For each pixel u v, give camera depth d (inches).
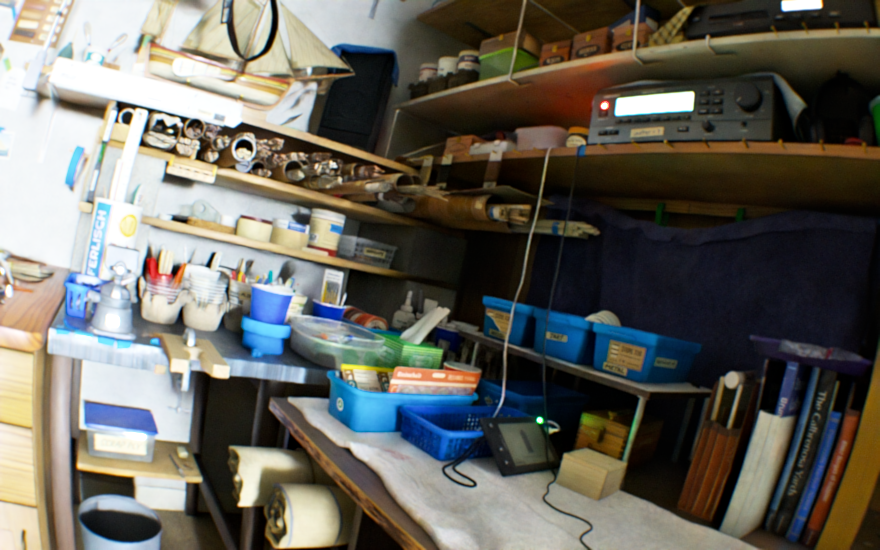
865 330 28.78
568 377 52.45
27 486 24.08
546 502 25.85
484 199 48.42
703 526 24.22
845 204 30.73
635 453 34.82
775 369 27.46
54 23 36.41
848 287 29.84
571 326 37.68
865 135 24.88
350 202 57.58
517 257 67.33
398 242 64.76
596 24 59.87
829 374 23.44
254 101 52.00
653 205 49.63
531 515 24.09
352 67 62.58
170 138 42.53
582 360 37.77
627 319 48.17
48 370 32.83
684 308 42.68
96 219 38.19
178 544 54.47
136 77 41.16
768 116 29.26
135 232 40.89
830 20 24.64
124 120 46.62
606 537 22.35
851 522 19.25
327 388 74.93
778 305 35.59
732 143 30.51
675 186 42.91
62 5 36.41
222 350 36.76
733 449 26.08
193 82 47.25
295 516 25.54
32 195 48.26
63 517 30.28
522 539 21.13
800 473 23.52
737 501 23.89
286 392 71.34
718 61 34.12
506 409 39.09
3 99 43.48
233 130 54.47
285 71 54.54
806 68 29.12
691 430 39.38
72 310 32.07
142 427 53.08
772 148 27.92
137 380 58.98
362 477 25.35
